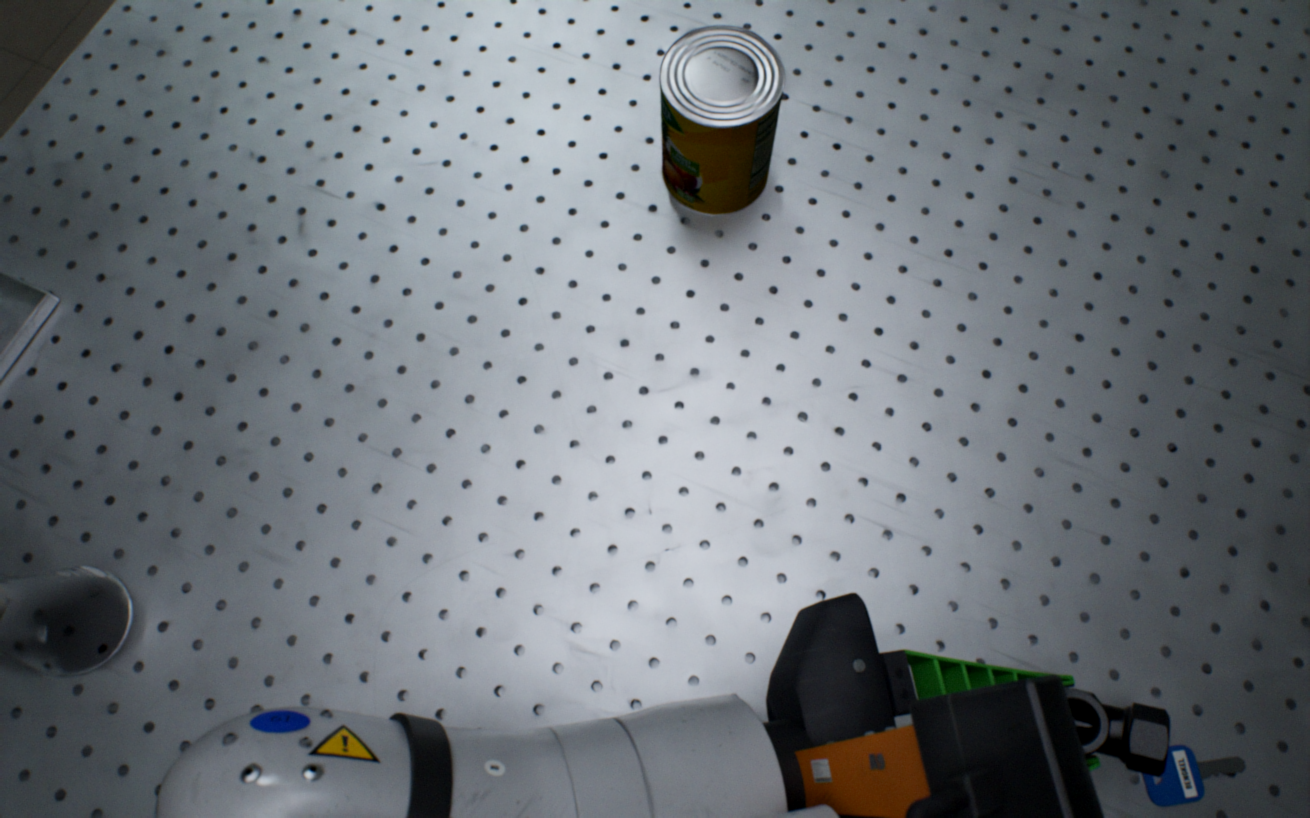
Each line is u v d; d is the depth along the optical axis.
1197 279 0.592
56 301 0.580
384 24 0.664
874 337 0.577
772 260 0.596
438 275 0.591
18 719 0.494
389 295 0.586
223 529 0.532
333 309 0.583
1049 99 0.643
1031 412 0.559
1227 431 0.555
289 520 0.534
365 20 0.666
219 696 0.499
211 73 0.649
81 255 0.596
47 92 0.643
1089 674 0.504
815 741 0.355
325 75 0.648
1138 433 0.555
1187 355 0.573
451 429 0.555
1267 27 0.667
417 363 0.569
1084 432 0.555
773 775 0.320
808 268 0.594
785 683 0.373
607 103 0.640
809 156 0.624
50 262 0.594
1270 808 0.480
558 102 0.640
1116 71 0.652
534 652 0.508
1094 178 0.619
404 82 0.646
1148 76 0.650
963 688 0.405
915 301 0.586
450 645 0.509
